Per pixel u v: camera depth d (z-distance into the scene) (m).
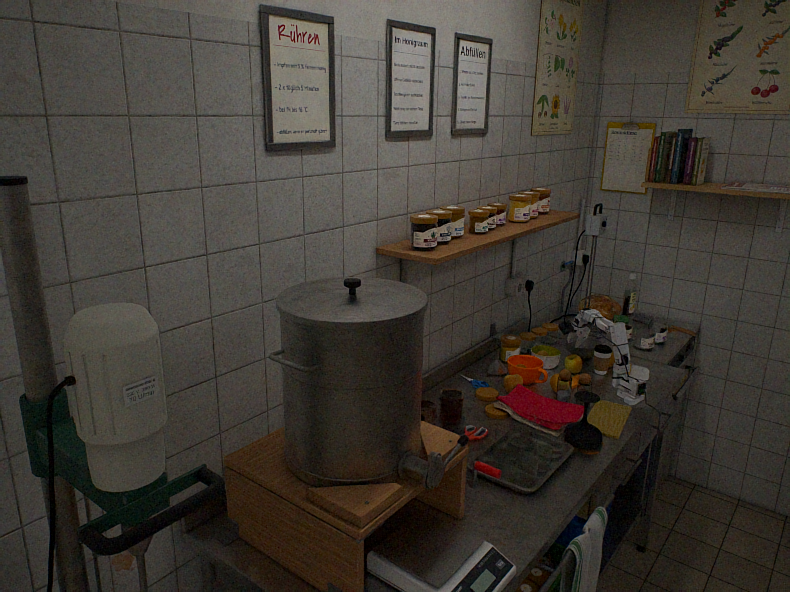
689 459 3.115
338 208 1.682
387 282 1.418
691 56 2.719
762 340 2.791
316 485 1.286
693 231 2.870
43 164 1.067
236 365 1.499
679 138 2.637
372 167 1.763
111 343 0.790
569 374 2.085
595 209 2.607
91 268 1.168
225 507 1.528
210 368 1.437
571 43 2.645
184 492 1.445
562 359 2.490
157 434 0.877
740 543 2.702
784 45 2.501
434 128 1.969
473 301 2.393
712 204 2.796
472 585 1.245
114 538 0.793
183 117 1.262
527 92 2.422
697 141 2.603
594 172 3.095
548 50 2.487
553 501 1.584
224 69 1.317
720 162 2.739
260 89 1.401
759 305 2.767
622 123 2.952
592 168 3.097
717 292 2.863
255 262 1.485
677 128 2.817
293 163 1.522
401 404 1.264
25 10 1.002
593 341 2.545
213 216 1.365
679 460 3.148
